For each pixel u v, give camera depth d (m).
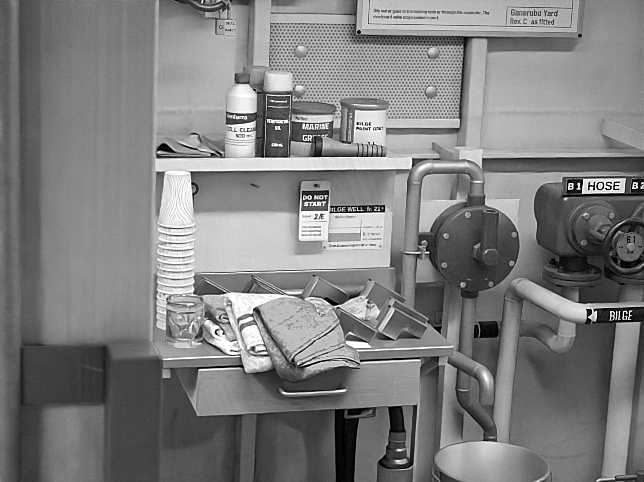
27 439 1.003
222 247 3.339
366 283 3.314
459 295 3.535
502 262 3.437
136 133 0.971
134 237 0.987
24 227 0.967
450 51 3.626
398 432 3.290
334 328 3.011
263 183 3.327
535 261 3.861
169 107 3.510
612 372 3.674
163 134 3.519
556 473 4.035
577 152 3.751
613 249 3.492
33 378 0.978
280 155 3.212
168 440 3.717
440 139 3.708
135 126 0.969
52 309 0.985
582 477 4.060
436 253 3.400
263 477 3.810
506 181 3.783
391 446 3.298
